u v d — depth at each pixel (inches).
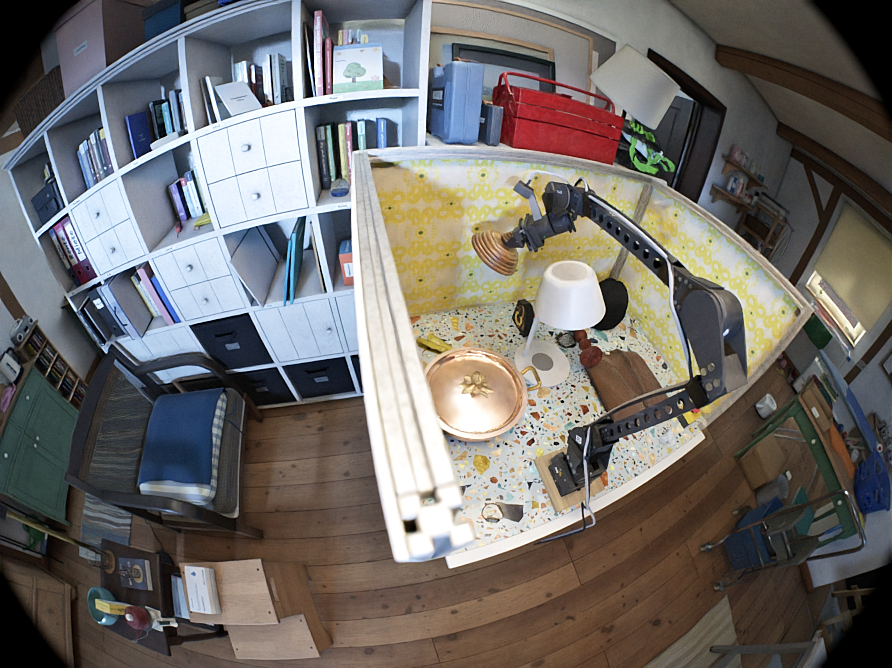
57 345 37.40
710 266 27.03
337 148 41.21
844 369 41.51
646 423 15.52
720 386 9.26
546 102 26.73
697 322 10.65
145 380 38.62
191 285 33.51
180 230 30.60
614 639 27.80
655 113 29.53
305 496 48.15
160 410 36.10
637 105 29.37
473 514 23.84
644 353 38.71
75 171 13.18
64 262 18.08
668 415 13.62
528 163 28.73
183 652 16.20
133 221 22.58
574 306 25.46
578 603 34.91
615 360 36.57
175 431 34.14
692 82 35.08
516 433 29.84
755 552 23.91
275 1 12.11
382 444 5.43
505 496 25.09
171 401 38.02
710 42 24.46
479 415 27.18
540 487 25.67
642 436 29.21
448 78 24.04
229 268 34.23
